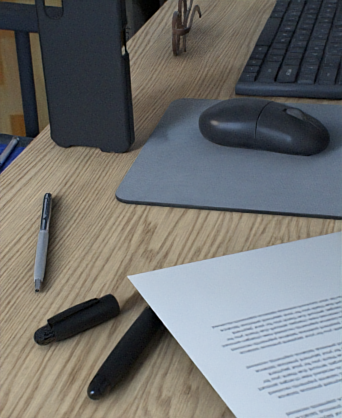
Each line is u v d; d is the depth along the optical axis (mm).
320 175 725
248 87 880
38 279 608
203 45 1027
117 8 723
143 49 1025
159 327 555
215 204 691
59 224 683
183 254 638
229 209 687
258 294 570
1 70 1945
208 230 665
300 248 623
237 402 477
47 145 810
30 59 1482
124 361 519
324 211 673
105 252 645
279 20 1040
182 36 1058
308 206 681
